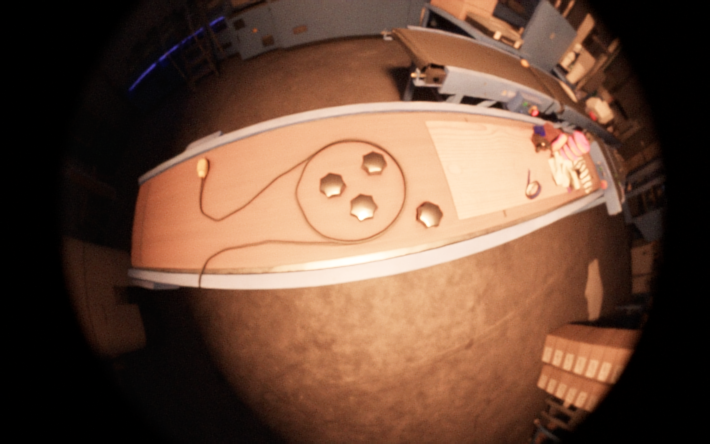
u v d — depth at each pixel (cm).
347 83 161.5
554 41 50.0
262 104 154.1
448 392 81.0
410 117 47.7
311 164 42.6
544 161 45.8
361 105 48.2
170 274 32.3
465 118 48.8
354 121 46.7
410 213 39.4
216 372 78.6
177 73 159.5
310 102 152.6
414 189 41.1
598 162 51.0
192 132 147.9
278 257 36.1
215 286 32.8
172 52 126.1
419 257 36.2
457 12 68.6
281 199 39.9
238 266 35.1
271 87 162.8
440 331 98.4
